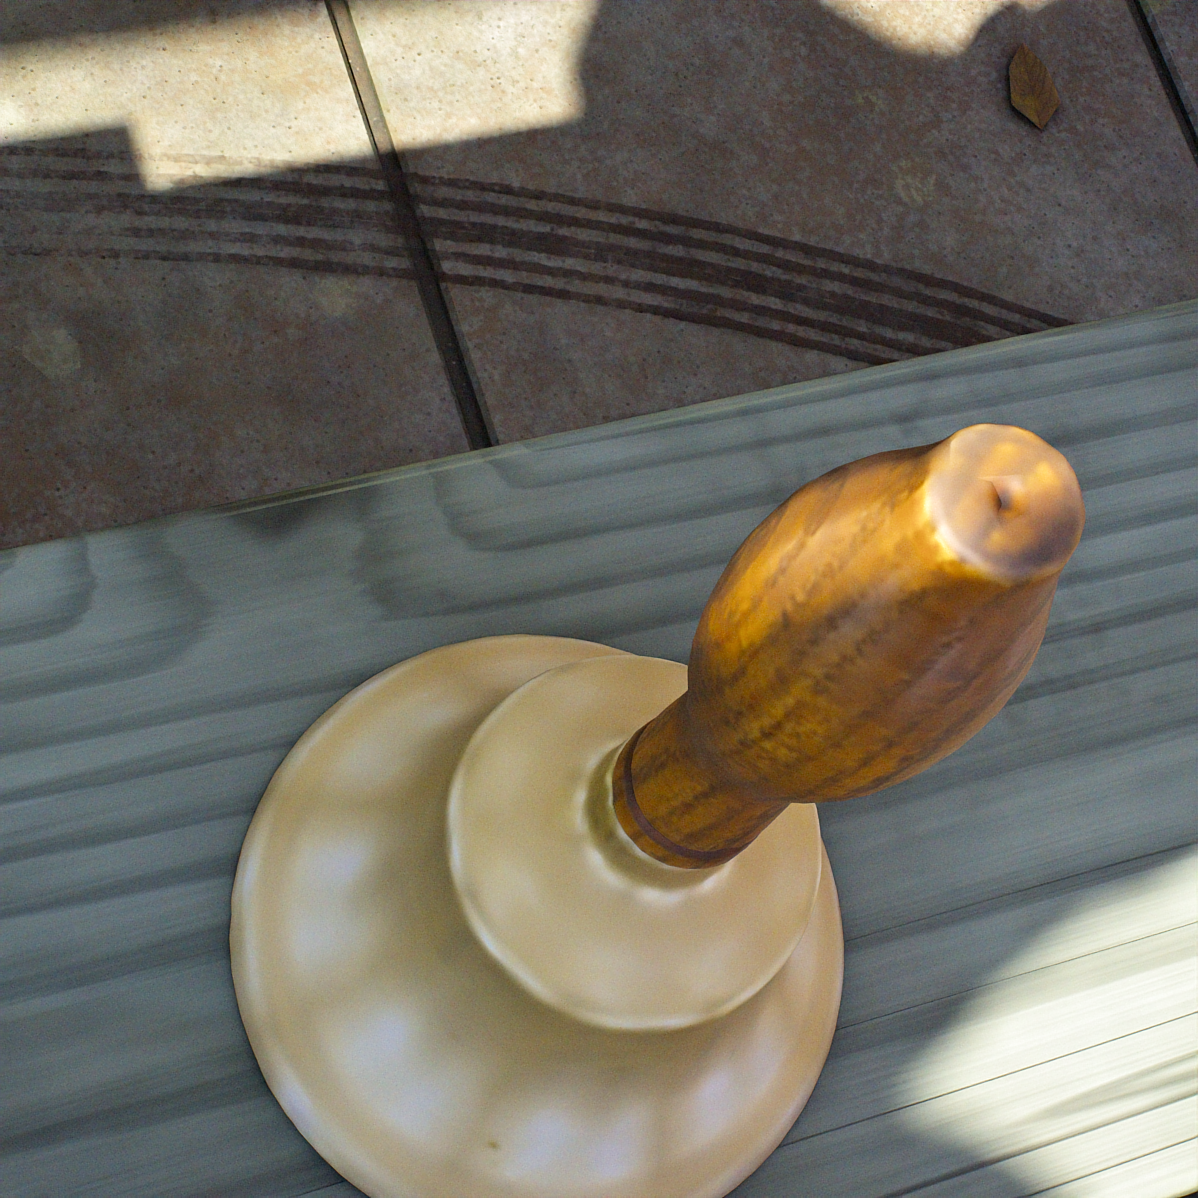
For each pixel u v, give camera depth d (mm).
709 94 1291
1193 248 1336
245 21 1240
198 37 1230
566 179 1251
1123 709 358
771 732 204
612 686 279
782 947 275
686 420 357
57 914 309
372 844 297
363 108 1246
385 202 1224
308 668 329
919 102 1324
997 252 1302
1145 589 366
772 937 274
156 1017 308
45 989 306
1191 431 378
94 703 320
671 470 353
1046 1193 329
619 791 255
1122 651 361
